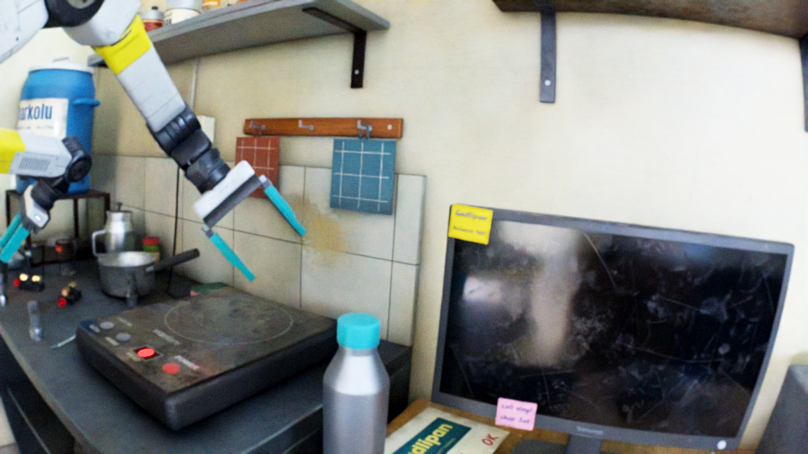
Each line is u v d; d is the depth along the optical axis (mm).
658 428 437
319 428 566
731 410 389
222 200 678
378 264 813
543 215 504
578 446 517
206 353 546
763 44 490
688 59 560
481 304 543
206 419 488
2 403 993
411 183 774
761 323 376
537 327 511
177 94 594
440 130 764
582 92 648
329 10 695
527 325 517
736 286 394
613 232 465
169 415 428
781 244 364
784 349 491
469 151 743
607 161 638
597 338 476
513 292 523
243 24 773
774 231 506
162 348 536
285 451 501
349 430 444
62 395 446
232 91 994
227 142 1008
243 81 976
